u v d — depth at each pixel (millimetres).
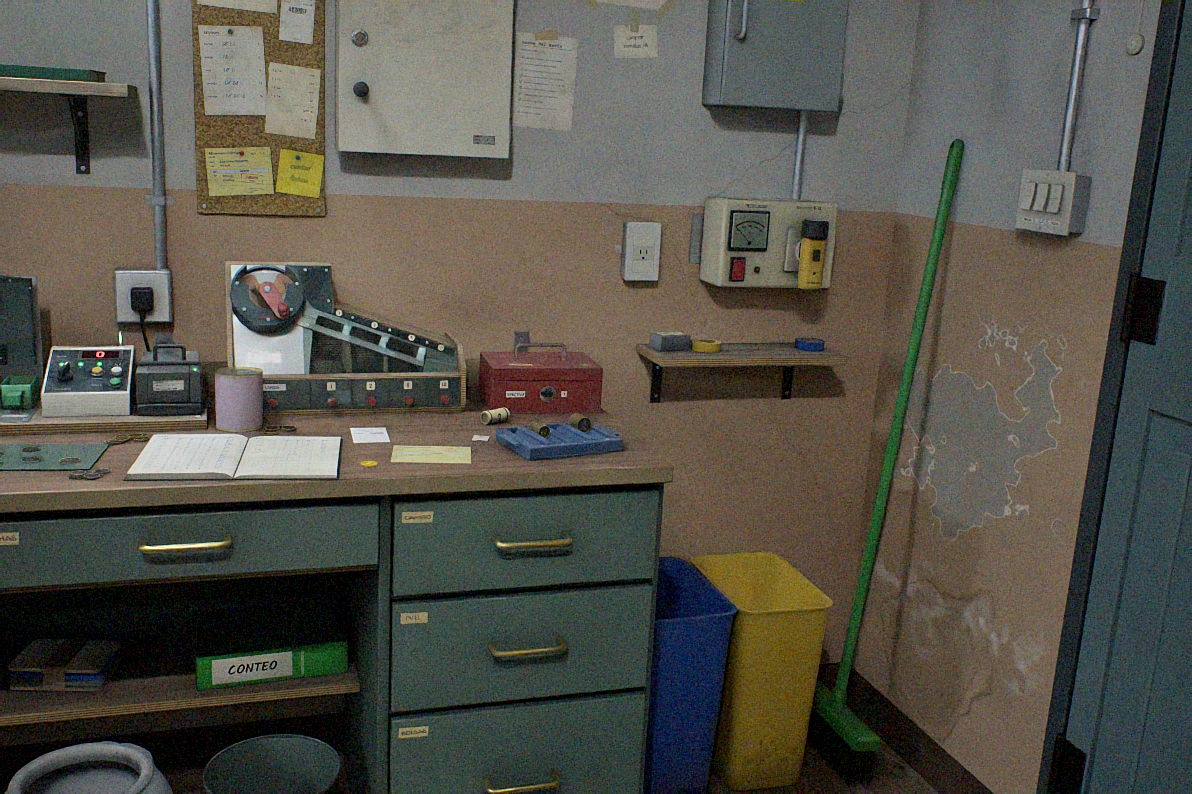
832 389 2485
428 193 2129
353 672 2031
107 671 1946
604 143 2206
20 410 1808
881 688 2522
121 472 1595
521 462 1742
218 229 2034
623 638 1834
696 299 2340
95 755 1892
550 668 1808
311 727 2310
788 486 2510
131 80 1937
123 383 1827
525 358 2100
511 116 2139
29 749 2151
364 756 1946
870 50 2325
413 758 1773
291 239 2075
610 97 2188
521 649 1748
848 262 2424
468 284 2192
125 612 2108
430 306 2180
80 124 1926
